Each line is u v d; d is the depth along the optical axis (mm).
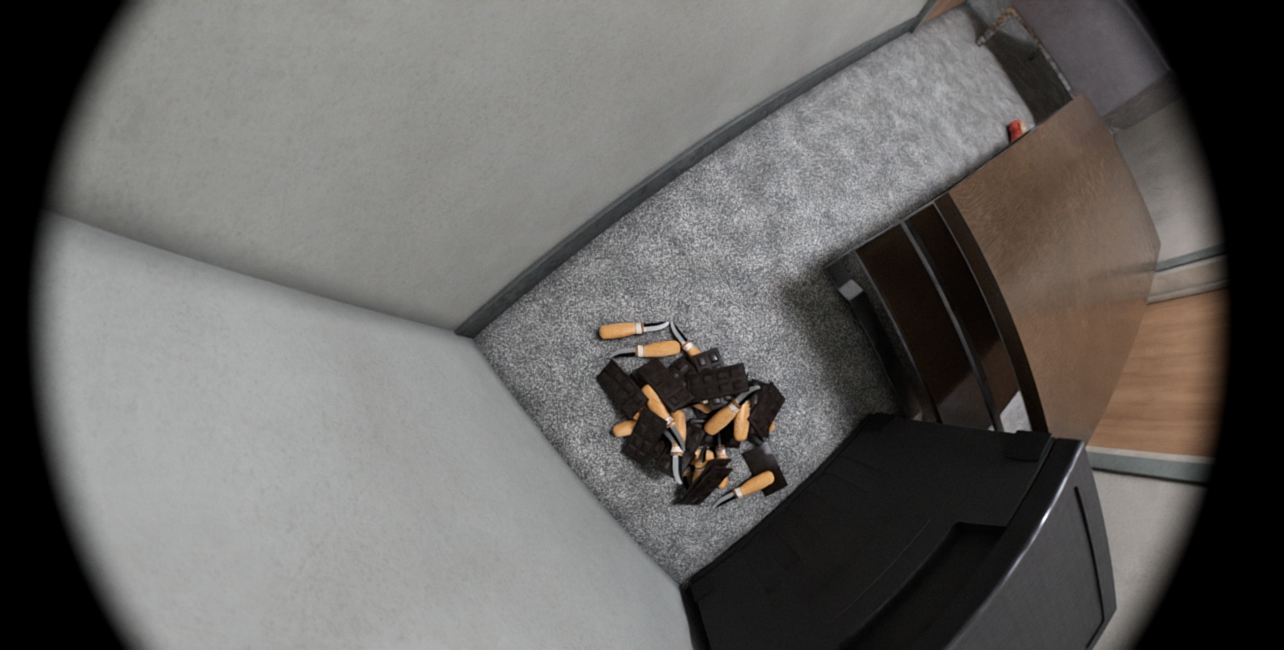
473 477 426
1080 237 402
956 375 643
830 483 684
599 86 427
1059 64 659
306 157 224
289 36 138
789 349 820
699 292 842
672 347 798
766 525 730
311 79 176
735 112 786
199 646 58
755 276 847
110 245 99
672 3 356
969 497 358
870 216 870
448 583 252
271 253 260
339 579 166
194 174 144
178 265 164
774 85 779
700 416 797
